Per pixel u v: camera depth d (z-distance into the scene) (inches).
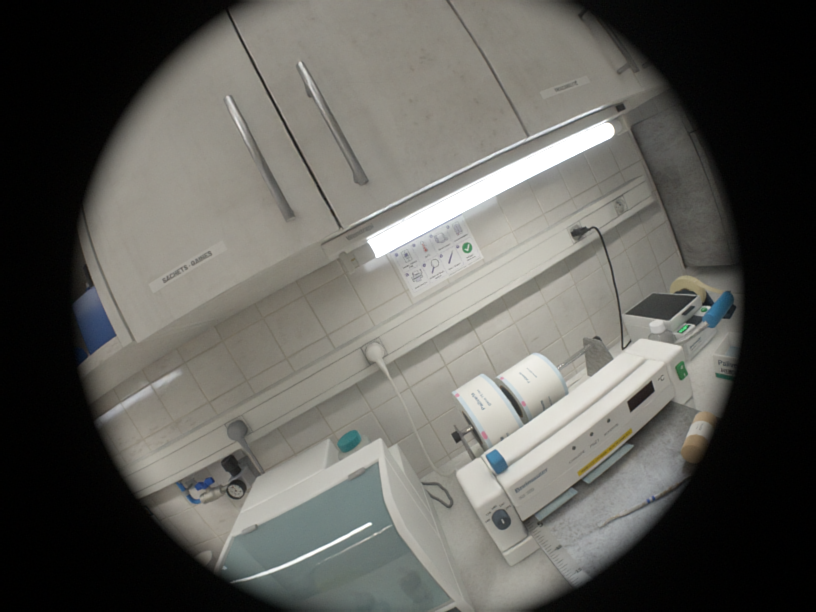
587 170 31.37
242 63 13.22
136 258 12.75
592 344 24.29
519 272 28.14
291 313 26.60
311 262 21.08
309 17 13.66
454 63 15.08
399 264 28.04
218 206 13.37
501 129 15.65
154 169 12.72
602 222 29.65
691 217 30.82
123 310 12.70
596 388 19.10
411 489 19.41
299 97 13.80
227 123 13.26
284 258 14.01
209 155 13.19
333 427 27.58
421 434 29.08
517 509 15.88
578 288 31.56
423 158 14.97
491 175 18.96
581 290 31.64
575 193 31.15
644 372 17.77
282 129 13.74
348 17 14.01
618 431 16.92
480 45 15.30
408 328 26.49
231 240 13.54
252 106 13.43
